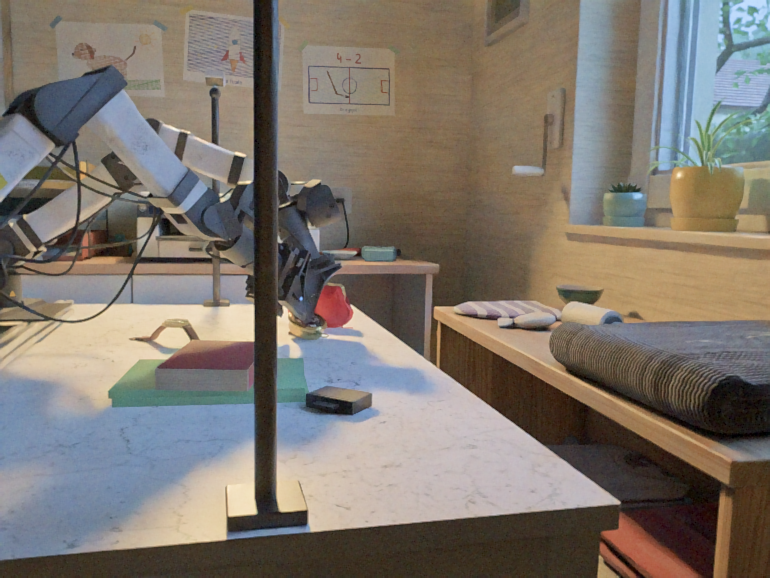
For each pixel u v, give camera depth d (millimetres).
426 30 2254
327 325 1363
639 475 1124
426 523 529
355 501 561
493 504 561
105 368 991
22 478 593
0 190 839
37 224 1218
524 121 1880
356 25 2206
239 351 916
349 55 2212
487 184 2160
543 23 1762
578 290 1349
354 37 2209
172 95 2117
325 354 1117
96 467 621
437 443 704
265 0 485
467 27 2281
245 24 2135
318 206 1247
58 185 1696
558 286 1416
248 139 2179
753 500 577
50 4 2018
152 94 2104
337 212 1253
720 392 603
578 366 810
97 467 621
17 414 769
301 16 2168
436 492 582
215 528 509
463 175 2339
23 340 1085
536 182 1806
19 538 487
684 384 634
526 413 1466
